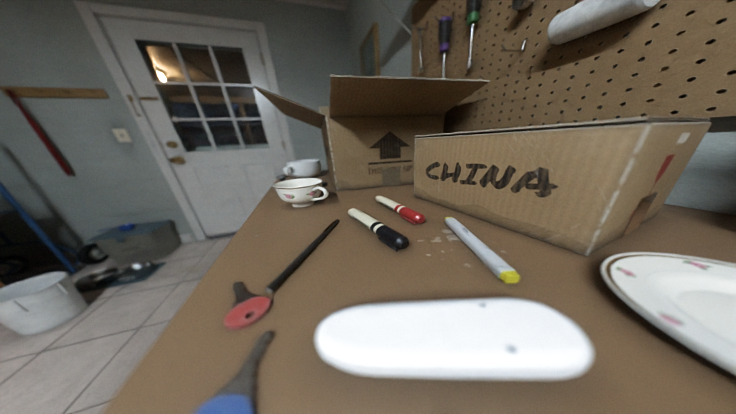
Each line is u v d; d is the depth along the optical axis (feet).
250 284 0.526
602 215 0.522
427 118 1.470
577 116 1.140
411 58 2.633
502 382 0.291
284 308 0.442
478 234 0.737
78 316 3.084
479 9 1.499
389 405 0.271
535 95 1.316
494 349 0.276
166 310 3.118
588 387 0.280
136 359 2.398
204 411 0.267
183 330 0.400
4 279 3.917
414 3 2.340
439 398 0.276
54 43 3.537
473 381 0.294
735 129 0.771
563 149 0.560
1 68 3.460
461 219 0.881
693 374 0.289
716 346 0.292
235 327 0.393
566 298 0.433
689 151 0.671
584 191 0.542
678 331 0.313
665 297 0.391
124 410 0.279
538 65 1.267
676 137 0.541
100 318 3.026
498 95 1.550
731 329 0.337
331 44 4.814
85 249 4.335
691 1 0.765
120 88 3.953
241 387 0.294
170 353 0.355
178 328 0.405
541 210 0.646
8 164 3.896
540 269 0.530
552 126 0.566
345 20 4.726
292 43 4.575
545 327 0.299
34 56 3.521
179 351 0.358
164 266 4.323
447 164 0.957
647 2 0.794
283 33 4.461
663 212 0.853
